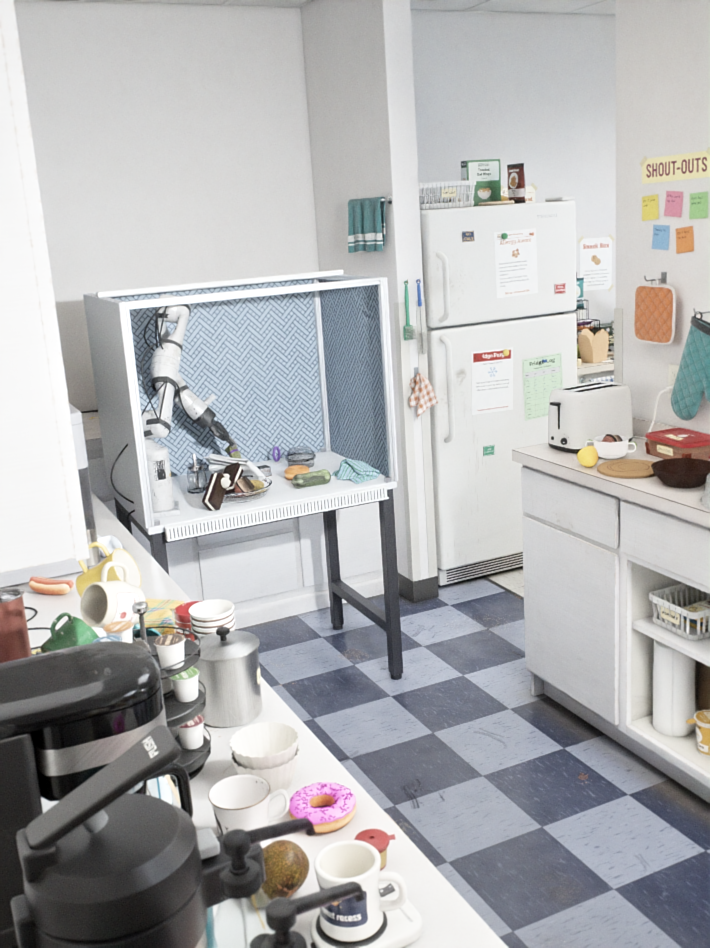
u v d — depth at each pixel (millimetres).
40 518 1405
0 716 1199
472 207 4211
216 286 3713
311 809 1516
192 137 4405
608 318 5586
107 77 4204
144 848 911
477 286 4283
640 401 3365
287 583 4333
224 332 3781
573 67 5168
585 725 3312
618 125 3243
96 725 1235
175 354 3320
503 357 4411
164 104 4325
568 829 2773
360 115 4140
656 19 3020
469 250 4231
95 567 1976
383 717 3451
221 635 1848
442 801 2942
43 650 1975
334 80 4303
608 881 2553
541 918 2438
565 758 3125
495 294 4329
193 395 3622
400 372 4187
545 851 2687
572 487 3062
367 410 3661
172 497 3326
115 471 3517
